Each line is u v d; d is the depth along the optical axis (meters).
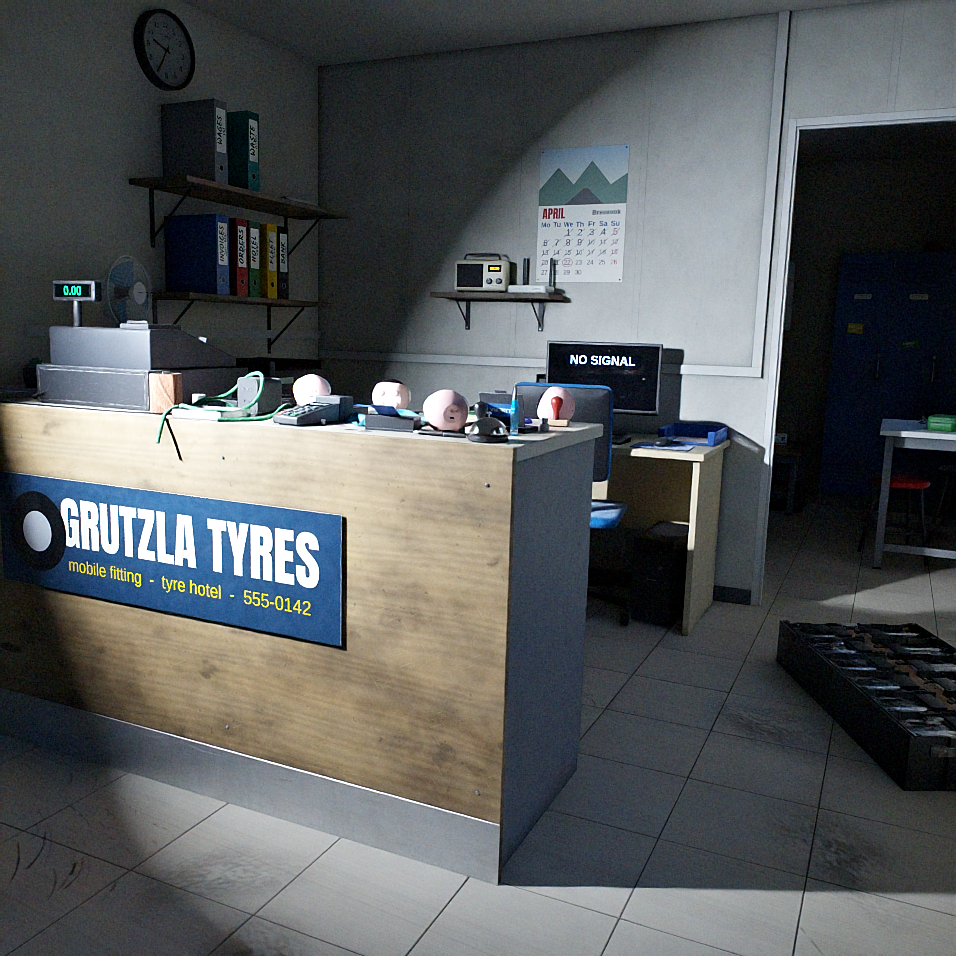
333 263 4.722
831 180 6.688
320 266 4.758
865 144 6.052
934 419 4.654
